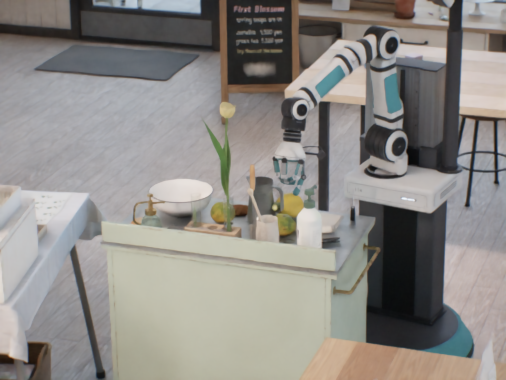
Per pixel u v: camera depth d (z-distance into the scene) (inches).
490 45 324.76
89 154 297.35
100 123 316.33
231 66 312.90
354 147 299.54
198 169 288.20
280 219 176.20
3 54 370.03
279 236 177.11
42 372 199.16
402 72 189.09
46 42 380.59
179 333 177.36
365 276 184.23
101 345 216.80
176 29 372.92
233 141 303.99
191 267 173.47
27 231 173.00
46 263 178.69
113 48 372.69
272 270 169.63
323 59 256.81
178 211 181.08
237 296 172.72
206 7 367.98
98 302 230.88
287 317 171.40
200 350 177.19
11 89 341.07
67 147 301.61
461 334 197.45
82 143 303.90
